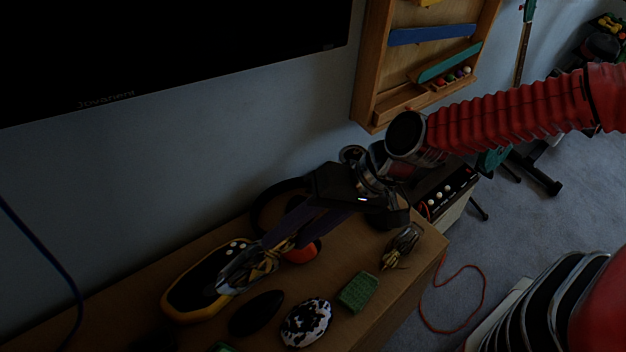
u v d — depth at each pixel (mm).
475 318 1288
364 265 778
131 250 623
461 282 1368
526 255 1575
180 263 655
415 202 1187
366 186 489
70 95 361
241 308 627
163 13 384
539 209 1813
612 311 638
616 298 662
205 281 620
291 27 524
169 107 530
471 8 1075
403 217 474
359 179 487
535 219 1753
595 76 401
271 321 643
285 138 771
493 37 1392
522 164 1956
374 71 790
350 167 505
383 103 960
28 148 423
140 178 558
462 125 451
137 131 513
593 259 908
